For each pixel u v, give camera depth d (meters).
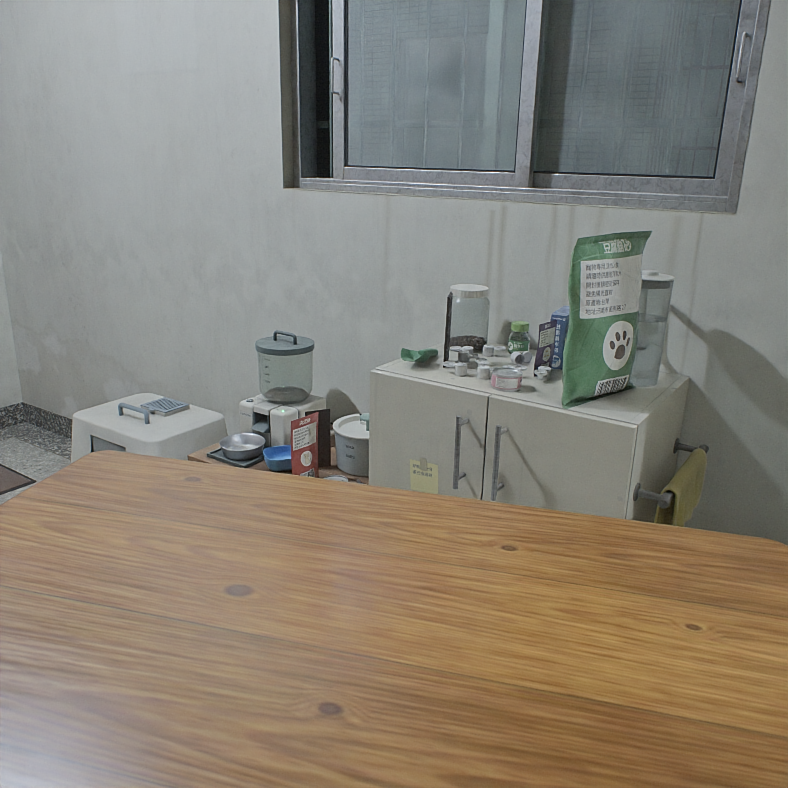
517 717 0.688
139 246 2.723
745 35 1.539
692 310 1.674
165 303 2.721
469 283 1.981
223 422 2.552
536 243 1.845
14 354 3.422
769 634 0.816
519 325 1.838
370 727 0.672
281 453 2.088
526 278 1.884
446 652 0.776
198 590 0.876
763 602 0.875
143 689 0.714
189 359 2.724
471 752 0.647
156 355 2.829
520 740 0.661
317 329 2.330
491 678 0.739
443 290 2.032
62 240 2.988
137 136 2.578
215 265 2.520
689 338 1.693
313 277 2.285
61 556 0.942
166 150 2.514
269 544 0.982
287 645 0.782
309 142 2.278
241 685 0.722
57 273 3.067
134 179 2.645
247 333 2.515
